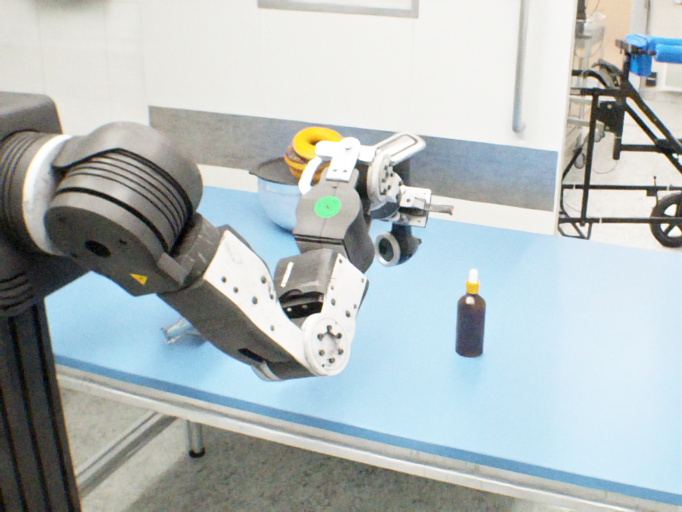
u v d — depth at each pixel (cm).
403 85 195.7
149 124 220.4
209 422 113.2
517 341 129.2
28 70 234.0
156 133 61.8
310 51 199.6
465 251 165.4
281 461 226.0
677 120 727.4
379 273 152.2
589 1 799.5
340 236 78.8
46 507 76.9
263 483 216.2
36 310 72.0
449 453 101.8
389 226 177.2
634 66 336.4
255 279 69.8
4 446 72.5
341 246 79.1
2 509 76.2
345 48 196.7
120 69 224.2
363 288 80.6
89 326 125.4
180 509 203.5
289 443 110.2
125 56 222.3
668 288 152.7
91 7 220.3
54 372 75.2
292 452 230.4
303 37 198.9
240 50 205.0
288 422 108.9
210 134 215.8
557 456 100.3
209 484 214.0
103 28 221.4
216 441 232.8
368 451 107.3
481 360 122.7
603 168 549.8
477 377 117.8
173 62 211.8
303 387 112.5
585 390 115.9
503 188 197.0
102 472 184.4
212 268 66.0
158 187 60.6
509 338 130.0
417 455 104.6
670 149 358.0
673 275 159.1
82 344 119.7
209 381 112.3
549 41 182.2
